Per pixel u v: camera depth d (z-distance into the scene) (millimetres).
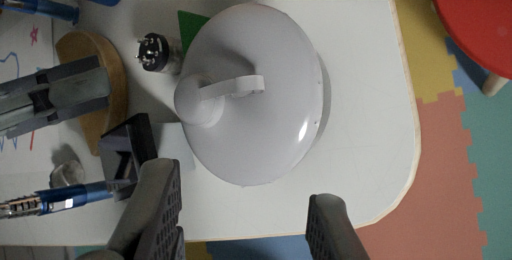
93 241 407
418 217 683
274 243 844
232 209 305
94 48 355
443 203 659
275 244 843
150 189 103
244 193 299
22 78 283
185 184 331
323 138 264
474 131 629
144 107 357
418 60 678
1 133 275
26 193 491
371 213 247
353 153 253
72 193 305
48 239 462
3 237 543
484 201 621
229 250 910
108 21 384
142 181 109
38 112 232
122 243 83
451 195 651
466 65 634
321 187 265
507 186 601
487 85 562
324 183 264
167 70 311
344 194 257
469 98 633
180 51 314
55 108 245
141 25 357
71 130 424
